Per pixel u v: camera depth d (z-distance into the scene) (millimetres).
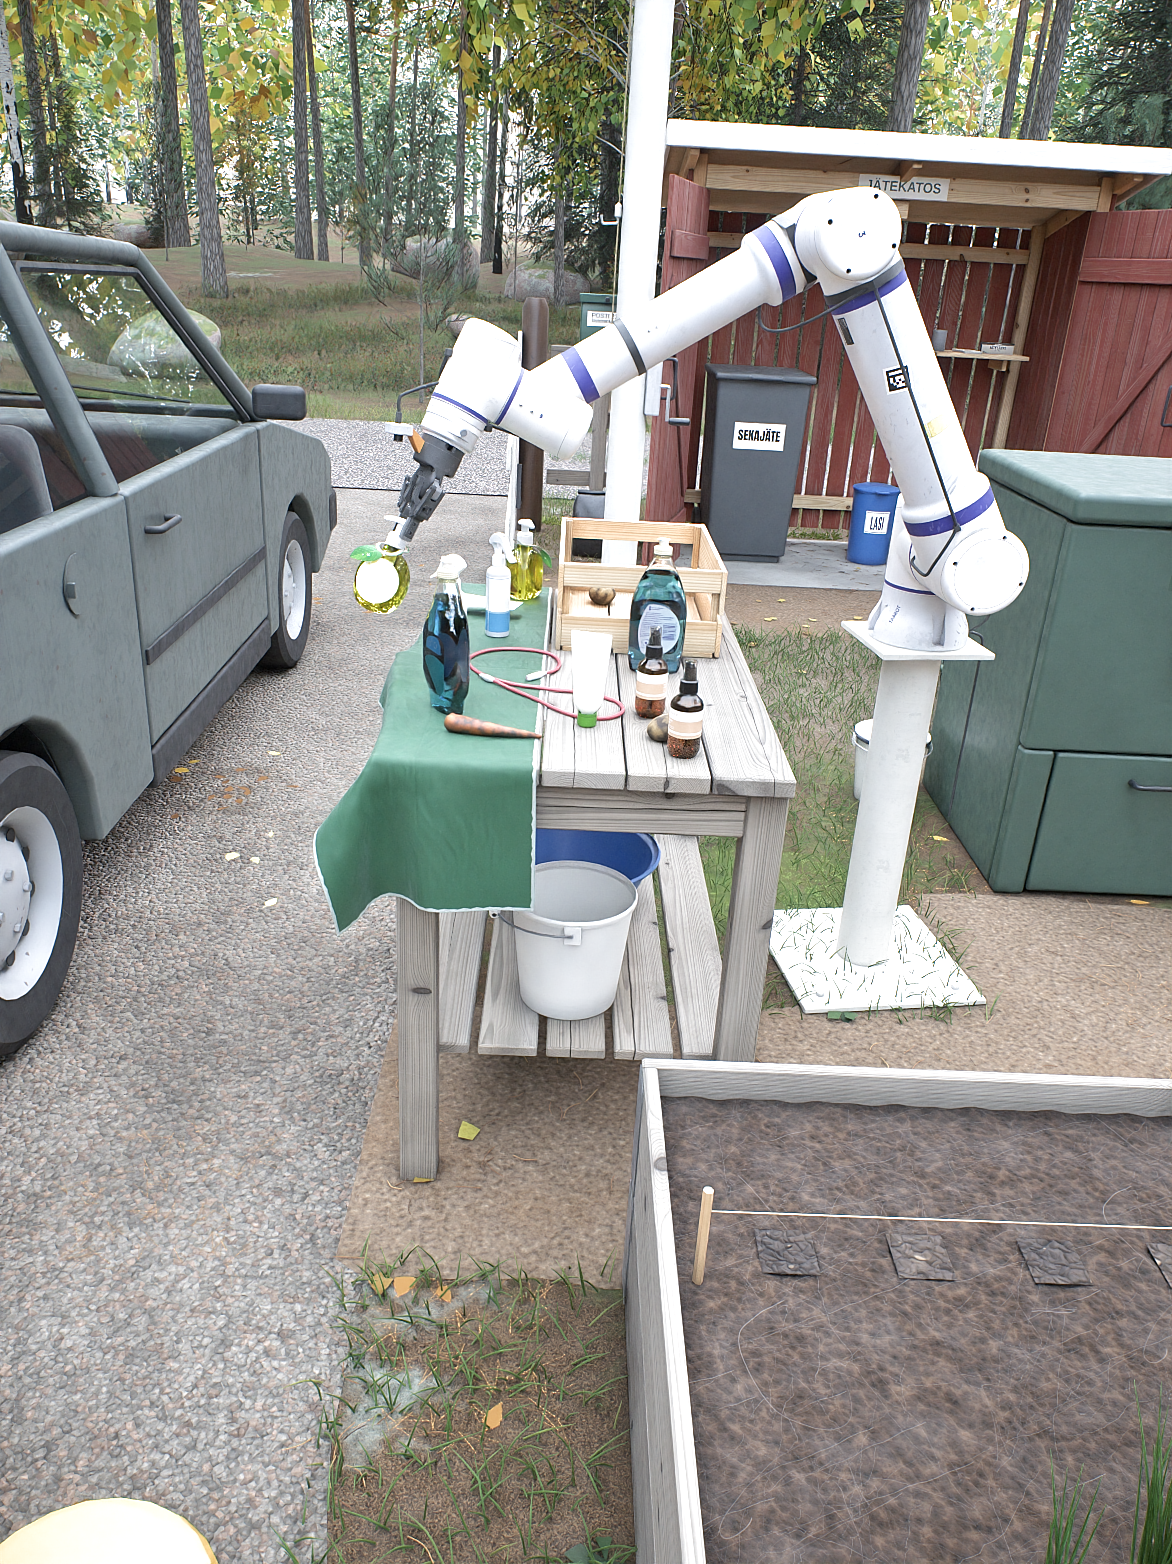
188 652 3038
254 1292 1747
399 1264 1811
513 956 2188
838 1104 1648
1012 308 6429
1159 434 5157
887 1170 1534
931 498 2042
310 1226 1871
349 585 5478
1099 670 2780
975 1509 1113
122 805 2617
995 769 3044
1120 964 2730
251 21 32570
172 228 27277
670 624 2003
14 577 2053
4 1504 1437
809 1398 1211
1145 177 5416
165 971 2504
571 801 1692
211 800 3285
